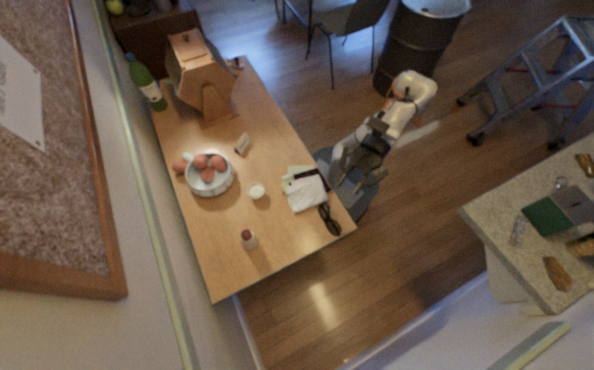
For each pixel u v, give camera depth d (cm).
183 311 65.5
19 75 43.2
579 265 75.9
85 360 33.3
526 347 60.2
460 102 223.2
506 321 83.5
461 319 108.3
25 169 35.6
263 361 138.8
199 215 103.7
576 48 175.8
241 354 109.7
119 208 60.5
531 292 74.1
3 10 47.2
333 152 129.3
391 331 145.8
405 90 66.4
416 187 189.4
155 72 162.0
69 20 77.9
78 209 43.0
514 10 300.5
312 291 155.5
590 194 86.9
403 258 165.1
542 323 70.3
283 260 95.6
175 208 109.5
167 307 62.2
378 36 275.3
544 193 87.0
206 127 124.4
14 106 38.8
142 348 45.8
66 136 49.2
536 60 176.5
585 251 73.3
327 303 152.4
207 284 91.5
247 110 130.6
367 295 154.6
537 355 58.4
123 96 99.8
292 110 224.5
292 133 123.8
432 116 222.2
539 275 74.4
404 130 214.7
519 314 83.1
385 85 223.3
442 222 176.7
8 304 27.1
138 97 135.0
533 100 168.7
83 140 54.9
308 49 242.8
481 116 222.6
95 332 36.9
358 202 150.7
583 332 57.4
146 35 143.6
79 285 34.4
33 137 39.7
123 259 52.5
